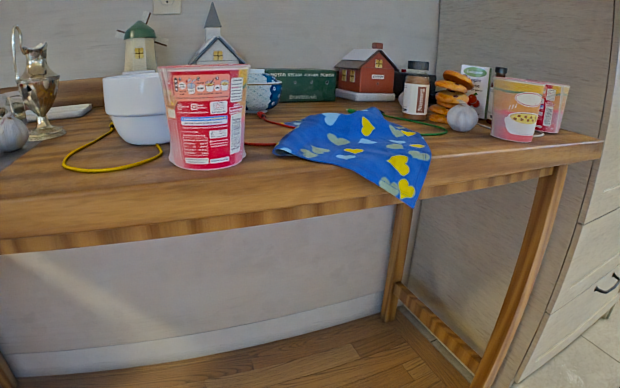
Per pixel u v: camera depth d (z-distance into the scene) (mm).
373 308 1331
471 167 408
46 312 845
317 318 1232
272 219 404
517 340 844
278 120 559
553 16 669
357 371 1061
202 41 814
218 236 992
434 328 1024
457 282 1084
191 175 294
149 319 985
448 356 1104
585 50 611
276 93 609
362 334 1232
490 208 938
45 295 832
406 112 600
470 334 1027
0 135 337
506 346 767
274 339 1187
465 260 1046
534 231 668
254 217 394
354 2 928
